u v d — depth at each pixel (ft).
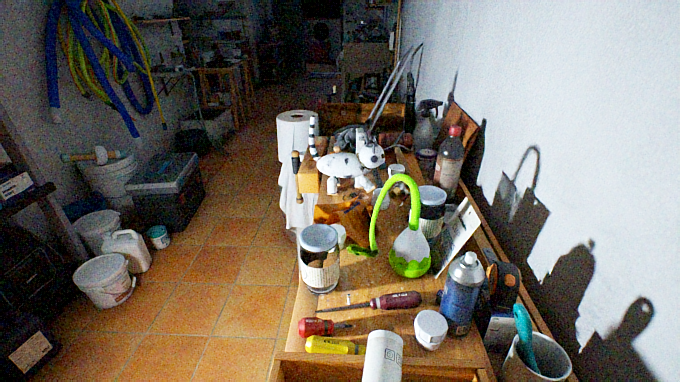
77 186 7.127
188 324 5.111
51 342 4.598
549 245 2.005
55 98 6.210
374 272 2.241
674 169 1.222
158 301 5.516
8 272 4.595
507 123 2.603
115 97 6.975
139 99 9.099
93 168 6.720
